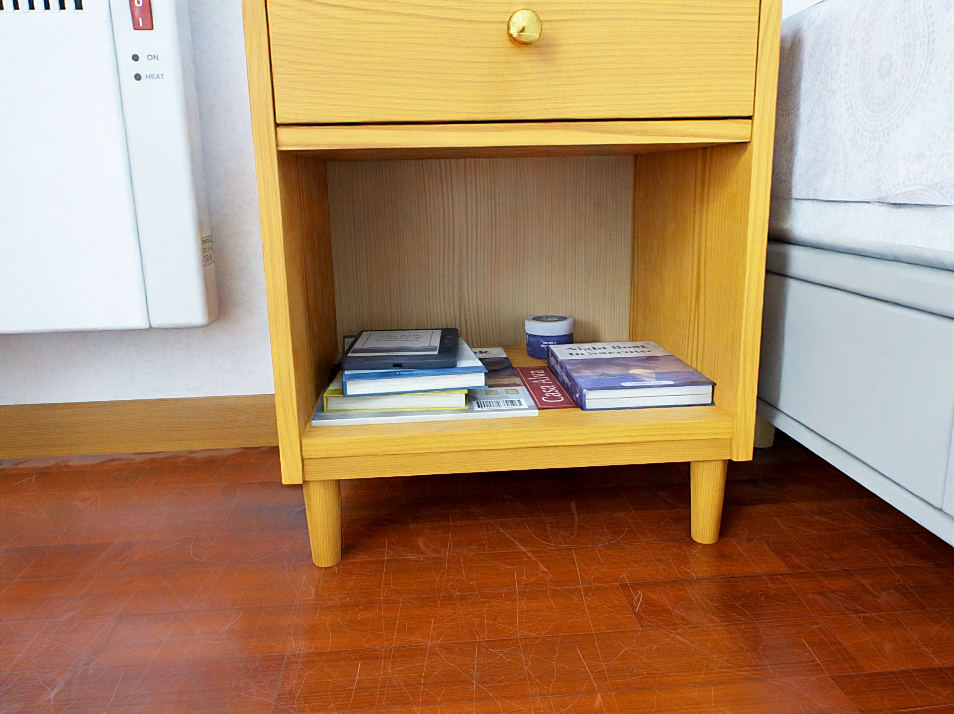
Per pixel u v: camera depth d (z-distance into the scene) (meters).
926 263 0.535
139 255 0.885
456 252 0.979
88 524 0.800
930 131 0.504
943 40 0.488
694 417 0.694
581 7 0.592
